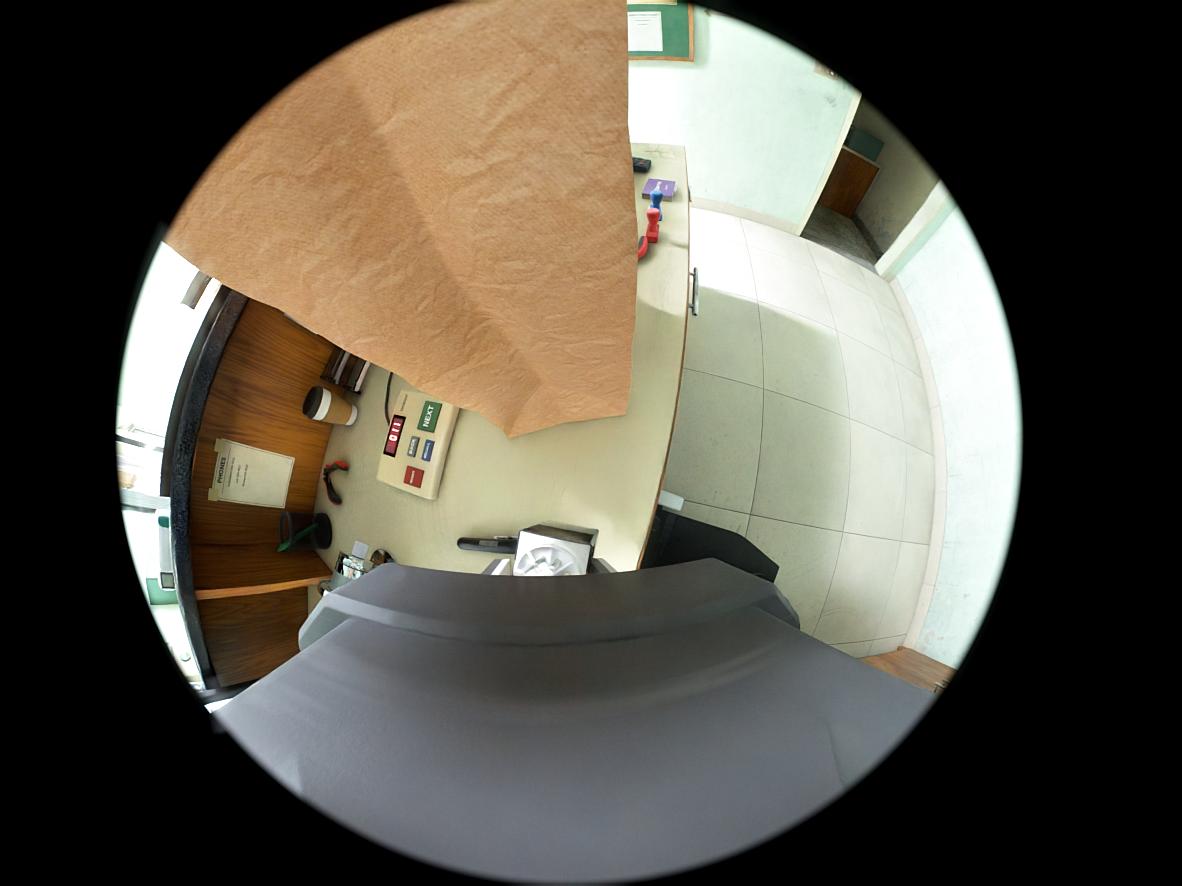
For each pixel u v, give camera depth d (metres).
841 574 0.662
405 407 0.327
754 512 0.859
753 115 0.460
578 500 0.283
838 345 0.897
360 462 0.374
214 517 0.156
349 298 0.075
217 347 0.102
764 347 1.001
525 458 0.308
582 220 0.066
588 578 0.052
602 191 0.056
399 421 0.321
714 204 1.226
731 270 1.138
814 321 0.960
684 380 1.052
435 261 0.085
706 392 1.019
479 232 0.071
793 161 0.604
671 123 0.738
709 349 1.060
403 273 0.080
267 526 0.271
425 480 0.306
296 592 0.317
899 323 0.772
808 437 0.862
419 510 0.323
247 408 0.223
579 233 0.071
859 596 0.590
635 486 0.274
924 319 0.563
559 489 0.290
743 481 0.900
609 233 0.072
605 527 0.270
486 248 0.078
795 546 0.773
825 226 1.072
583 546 0.096
